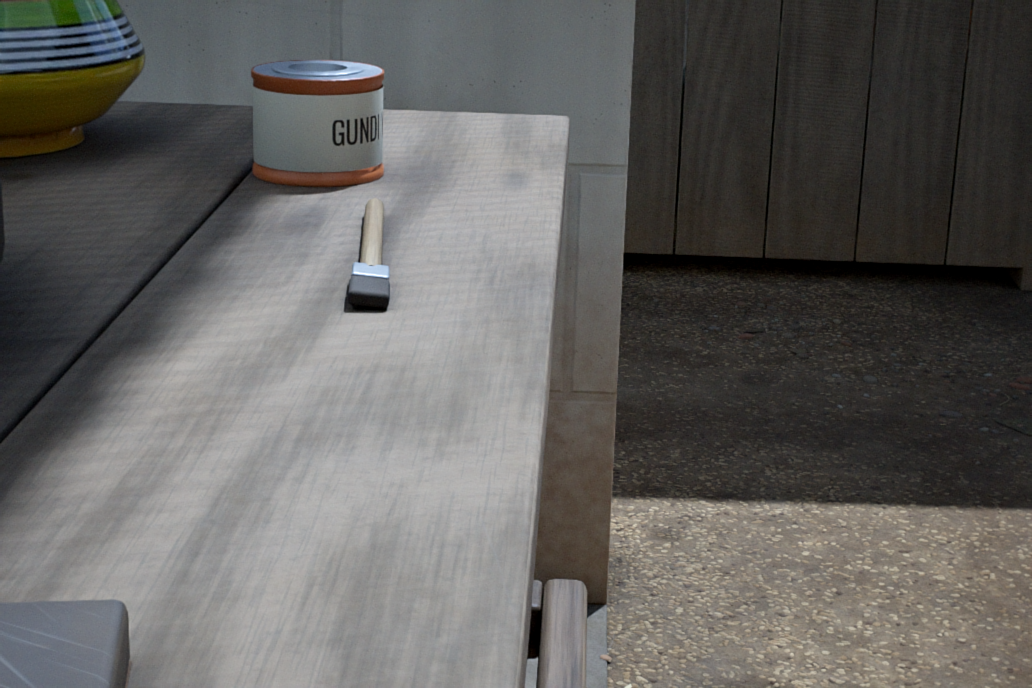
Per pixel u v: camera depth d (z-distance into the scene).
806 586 1.912
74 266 0.685
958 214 3.076
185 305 0.639
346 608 0.407
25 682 0.336
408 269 0.696
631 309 2.924
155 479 0.478
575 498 1.810
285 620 0.400
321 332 0.612
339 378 0.565
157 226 0.751
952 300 3.036
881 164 3.055
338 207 0.795
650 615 1.833
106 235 0.733
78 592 0.411
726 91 3.029
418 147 0.934
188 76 1.699
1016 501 2.164
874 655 1.762
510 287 0.675
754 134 3.049
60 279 0.667
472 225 0.769
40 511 0.455
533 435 0.520
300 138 0.827
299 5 1.675
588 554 1.828
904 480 2.220
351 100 0.828
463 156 0.914
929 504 2.146
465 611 0.407
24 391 0.544
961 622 1.839
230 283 0.668
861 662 1.746
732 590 1.897
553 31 1.672
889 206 3.077
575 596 0.589
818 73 3.014
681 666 1.727
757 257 3.114
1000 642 1.797
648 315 2.893
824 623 1.827
